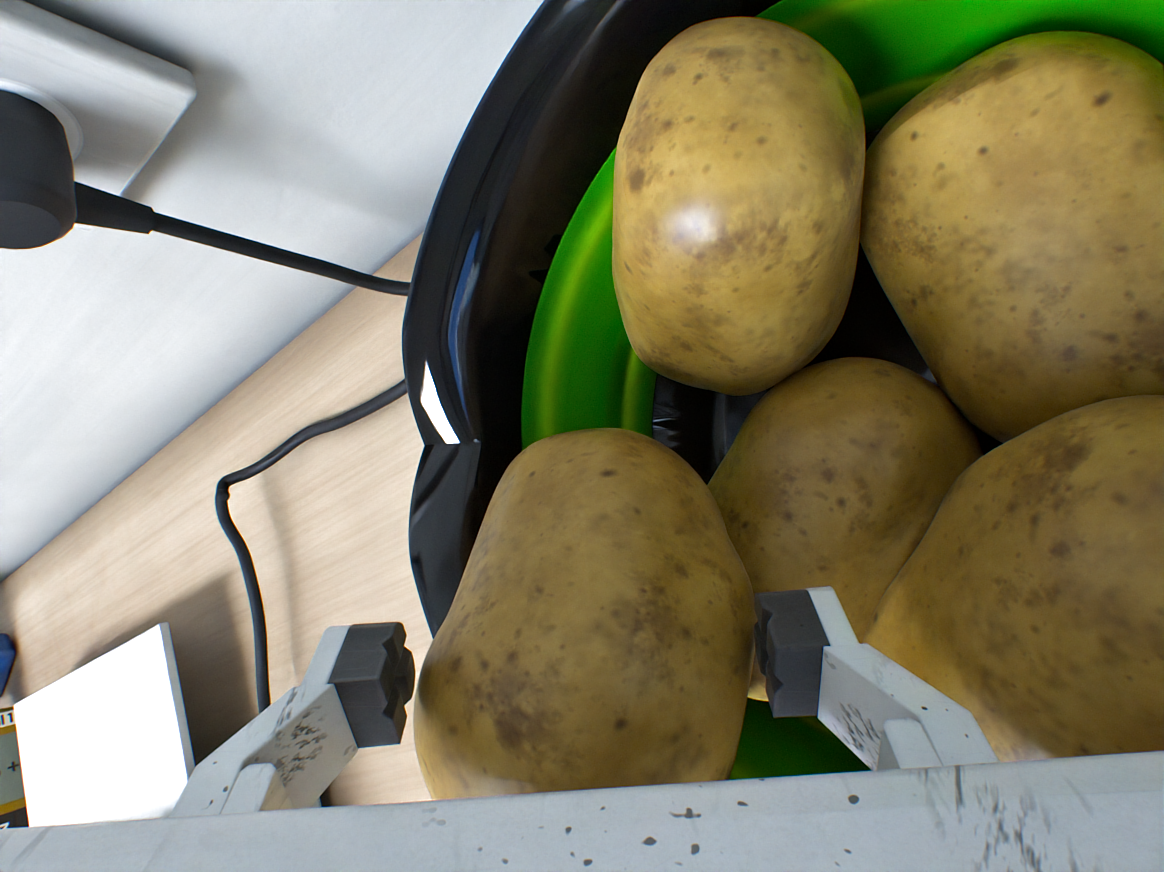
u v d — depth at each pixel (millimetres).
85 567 575
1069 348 149
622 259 166
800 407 176
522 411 227
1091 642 115
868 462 163
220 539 462
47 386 391
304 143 284
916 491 165
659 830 91
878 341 229
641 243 154
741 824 90
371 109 278
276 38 236
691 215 145
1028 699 124
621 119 201
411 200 340
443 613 199
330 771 133
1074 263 146
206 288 353
